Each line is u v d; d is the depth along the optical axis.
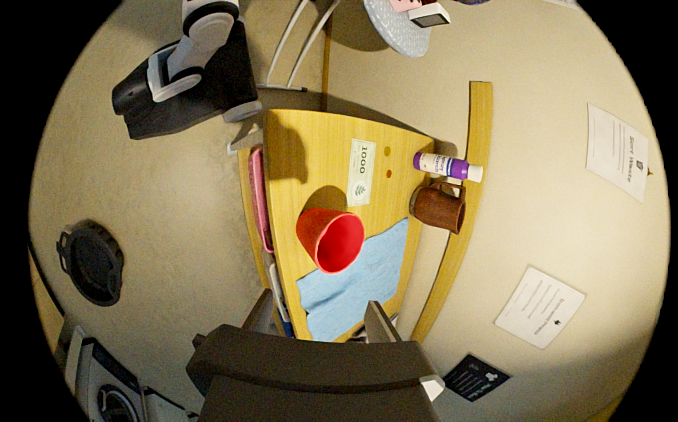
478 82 0.377
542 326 0.369
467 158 0.518
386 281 0.679
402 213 0.585
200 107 0.488
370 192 0.445
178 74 0.273
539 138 0.305
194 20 0.100
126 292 0.489
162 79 0.266
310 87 0.923
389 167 0.461
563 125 0.217
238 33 0.381
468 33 0.299
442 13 0.172
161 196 0.596
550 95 0.209
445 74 0.458
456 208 0.477
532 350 0.395
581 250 0.250
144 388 0.467
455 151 0.555
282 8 0.503
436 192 0.529
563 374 0.224
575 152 0.213
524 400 0.361
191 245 0.791
